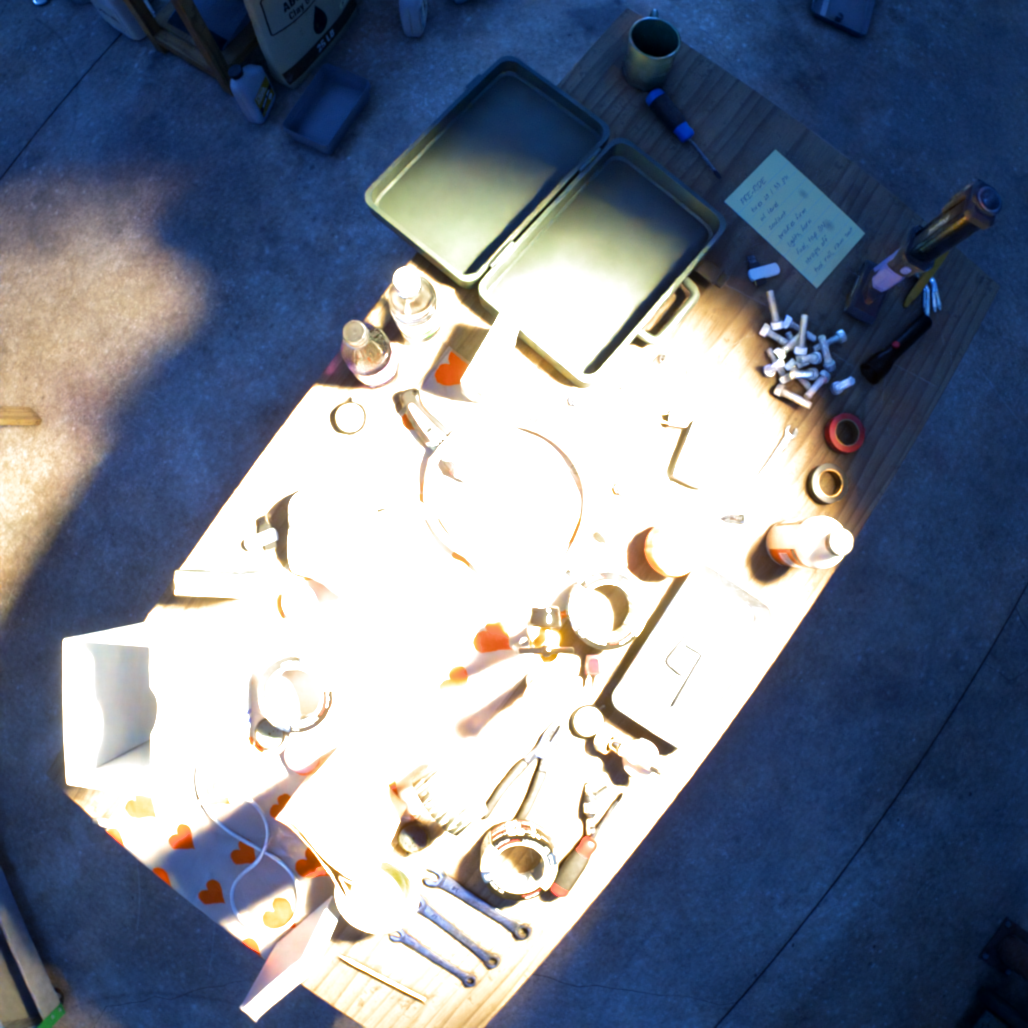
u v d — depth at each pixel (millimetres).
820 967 1859
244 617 1075
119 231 2000
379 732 1063
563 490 1086
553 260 1102
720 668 1056
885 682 1914
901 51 2041
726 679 1040
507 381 1097
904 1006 1846
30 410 1952
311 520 1031
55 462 1956
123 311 1984
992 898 1867
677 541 1004
